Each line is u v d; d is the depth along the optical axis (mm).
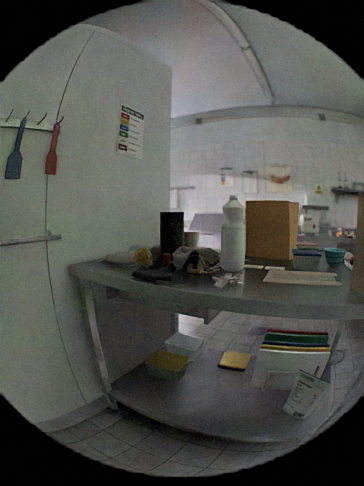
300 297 478
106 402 961
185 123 3496
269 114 2823
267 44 1273
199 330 2119
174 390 967
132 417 904
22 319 625
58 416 622
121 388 945
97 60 785
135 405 818
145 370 1144
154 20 1012
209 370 1152
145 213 1299
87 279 771
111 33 765
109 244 1064
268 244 989
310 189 2708
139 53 1049
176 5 722
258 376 922
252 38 1231
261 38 1185
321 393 532
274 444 543
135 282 657
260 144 2982
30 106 561
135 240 1234
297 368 823
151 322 1385
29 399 507
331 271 687
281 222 945
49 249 766
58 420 600
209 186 3428
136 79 1088
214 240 2833
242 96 2660
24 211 652
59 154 762
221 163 3301
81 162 872
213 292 559
